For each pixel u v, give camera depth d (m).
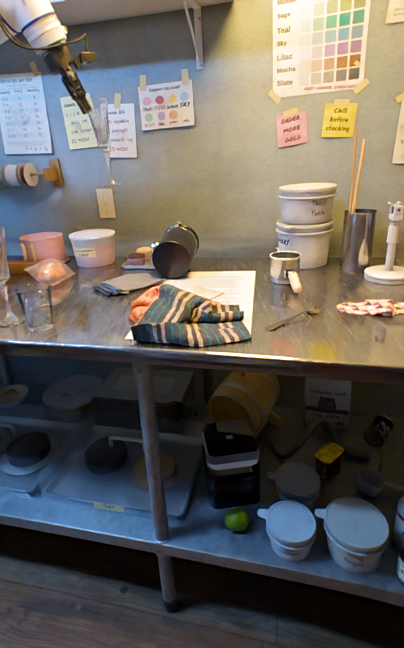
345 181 1.435
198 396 1.939
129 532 1.196
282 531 1.074
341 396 1.492
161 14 1.382
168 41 1.406
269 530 1.107
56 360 2.068
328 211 1.292
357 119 1.357
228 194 1.547
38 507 1.301
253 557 1.104
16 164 1.715
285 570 1.072
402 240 1.462
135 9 1.330
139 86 1.482
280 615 1.255
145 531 1.196
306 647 1.181
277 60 1.349
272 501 1.265
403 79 1.289
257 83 1.388
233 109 1.435
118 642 1.218
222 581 1.357
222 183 1.537
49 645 1.228
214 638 1.210
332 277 1.245
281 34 1.320
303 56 1.327
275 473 1.253
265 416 1.463
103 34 1.448
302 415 1.636
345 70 1.314
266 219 1.547
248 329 0.938
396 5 1.229
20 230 1.831
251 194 1.526
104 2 1.252
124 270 1.460
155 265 1.303
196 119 1.477
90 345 0.917
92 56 1.157
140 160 1.581
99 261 1.516
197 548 1.137
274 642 1.194
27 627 1.276
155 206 1.635
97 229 1.617
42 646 1.228
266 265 1.409
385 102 1.322
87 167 1.644
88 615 1.289
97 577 1.396
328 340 0.867
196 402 1.755
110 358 0.911
